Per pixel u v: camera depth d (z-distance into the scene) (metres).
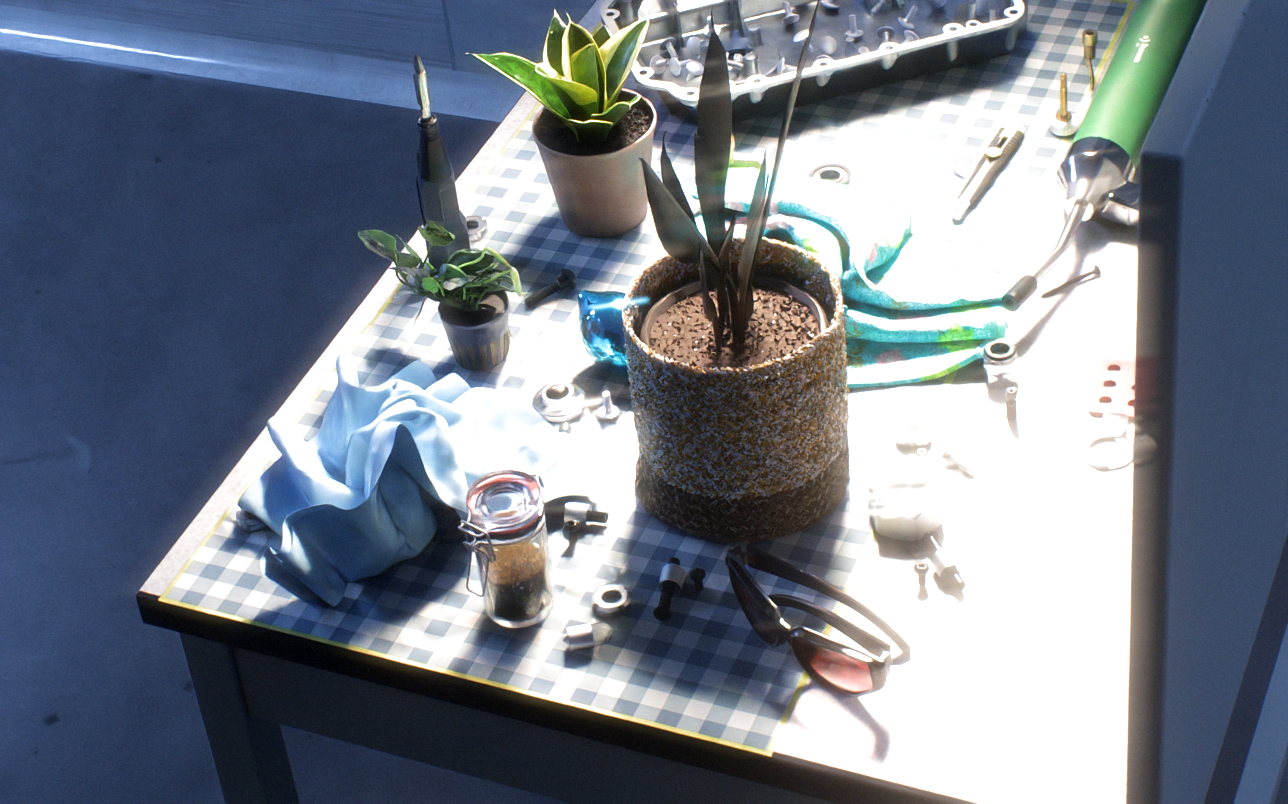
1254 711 2.559
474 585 1.744
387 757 2.661
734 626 1.681
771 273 1.773
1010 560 1.698
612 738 1.647
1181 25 2.110
